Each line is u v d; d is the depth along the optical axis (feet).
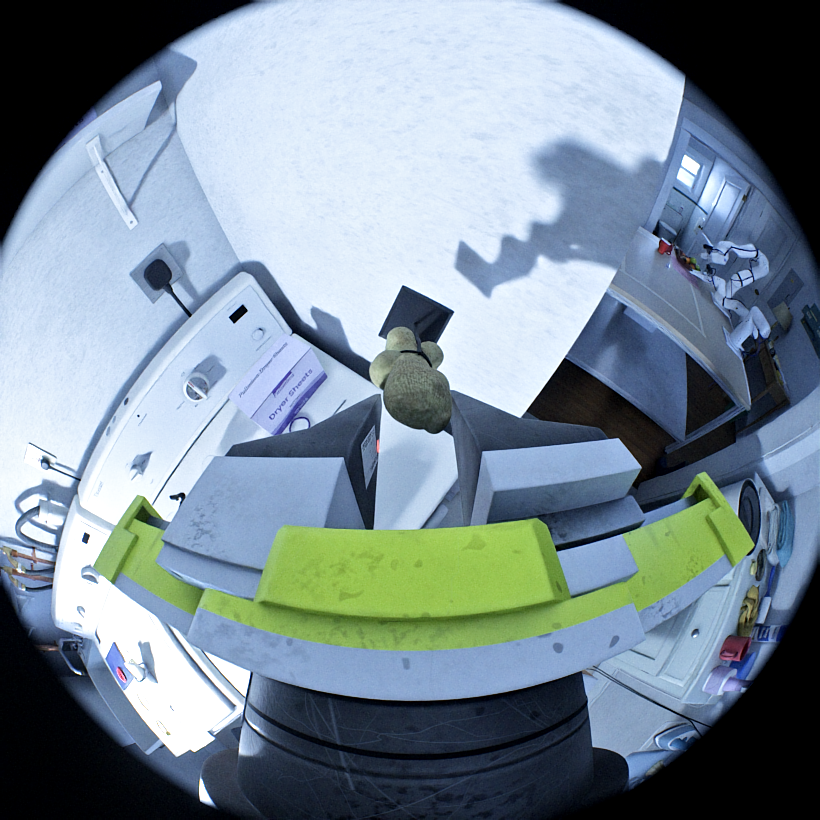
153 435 1.385
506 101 0.255
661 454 4.138
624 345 4.506
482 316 0.886
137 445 1.288
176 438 1.547
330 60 0.243
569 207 0.401
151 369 1.308
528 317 0.753
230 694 0.832
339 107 0.413
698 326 2.479
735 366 2.114
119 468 1.181
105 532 1.087
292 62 0.243
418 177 0.560
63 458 0.958
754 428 3.049
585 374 5.104
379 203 0.716
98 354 1.119
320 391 1.779
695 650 0.691
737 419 3.793
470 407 0.285
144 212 0.889
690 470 2.565
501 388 1.146
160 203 0.956
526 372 0.956
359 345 1.790
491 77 0.211
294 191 0.847
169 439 1.501
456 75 0.235
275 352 1.522
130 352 1.415
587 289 0.537
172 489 1.516
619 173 0.255
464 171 0.477
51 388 0.738
